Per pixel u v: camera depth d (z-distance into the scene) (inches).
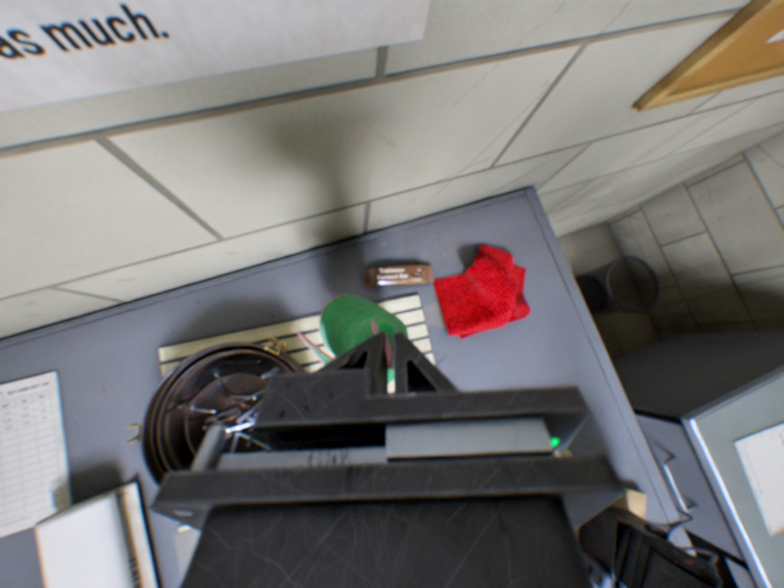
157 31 6.20
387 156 13.55
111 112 7.54
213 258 17.41
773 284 44.48
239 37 6.83
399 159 14.13
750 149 42.38
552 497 2.56
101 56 6.28
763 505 28.59
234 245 16.75
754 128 32.05
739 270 47.65
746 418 30.16
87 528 15.04
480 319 20.25
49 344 17.87
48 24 5.54
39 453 16.75
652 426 34.39
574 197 34.10
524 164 19.88
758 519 28.46
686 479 32.44
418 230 22.26
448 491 2.53
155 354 18.52
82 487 16.87
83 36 5.88
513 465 2.63
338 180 14.06
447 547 2.37
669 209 54.19
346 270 21.02
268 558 2.42
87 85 6.70
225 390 17.27
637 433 21.74
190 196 11.58
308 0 6.60
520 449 2.81
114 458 17.31
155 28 6.14
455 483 2.56
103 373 17.98
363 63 8.65
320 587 2.26
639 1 9.95
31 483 16.47
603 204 45.12
